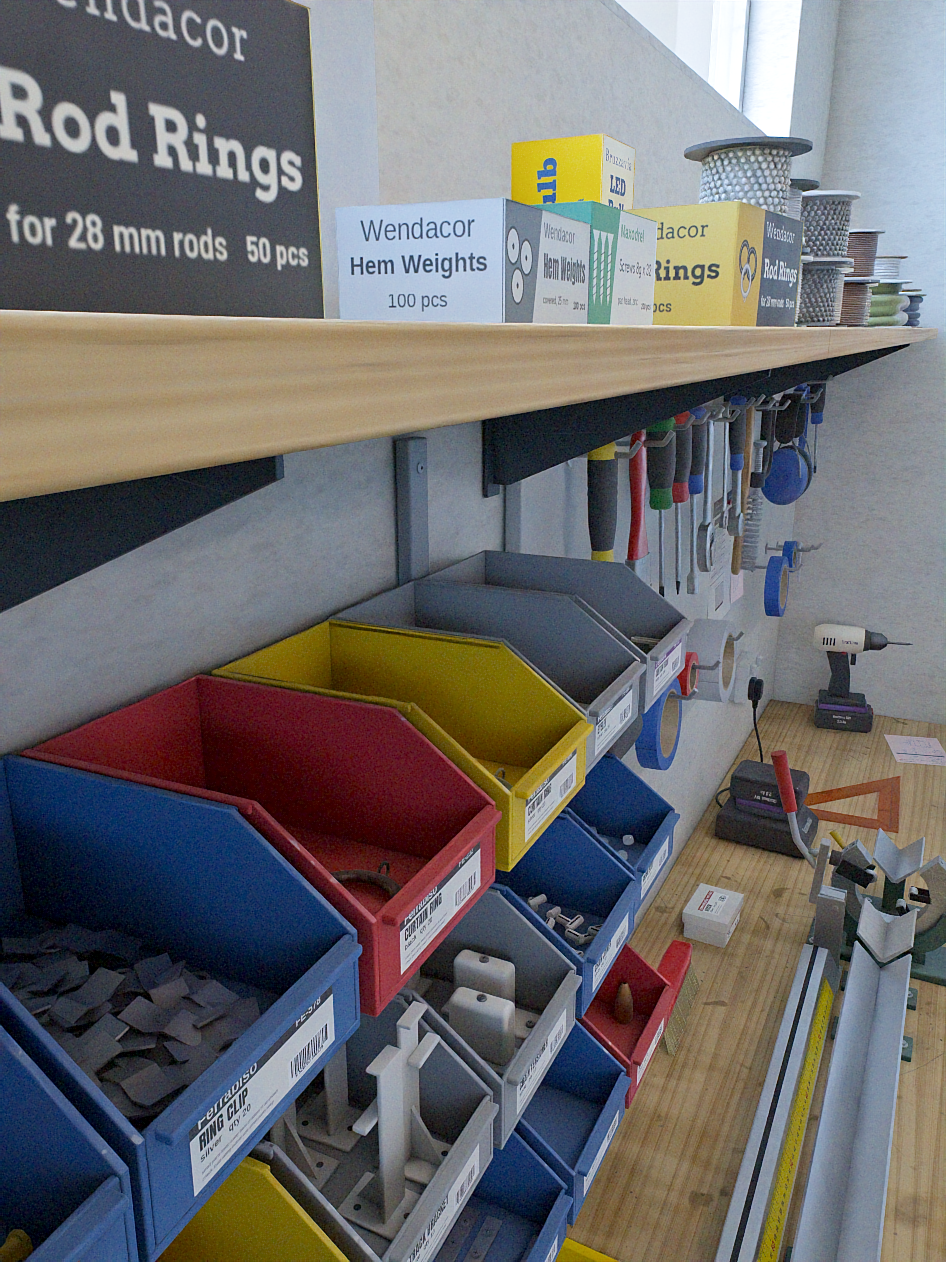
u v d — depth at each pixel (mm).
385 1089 439
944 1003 1310
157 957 369
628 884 677
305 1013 323
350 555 650
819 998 1197
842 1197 923
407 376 181
